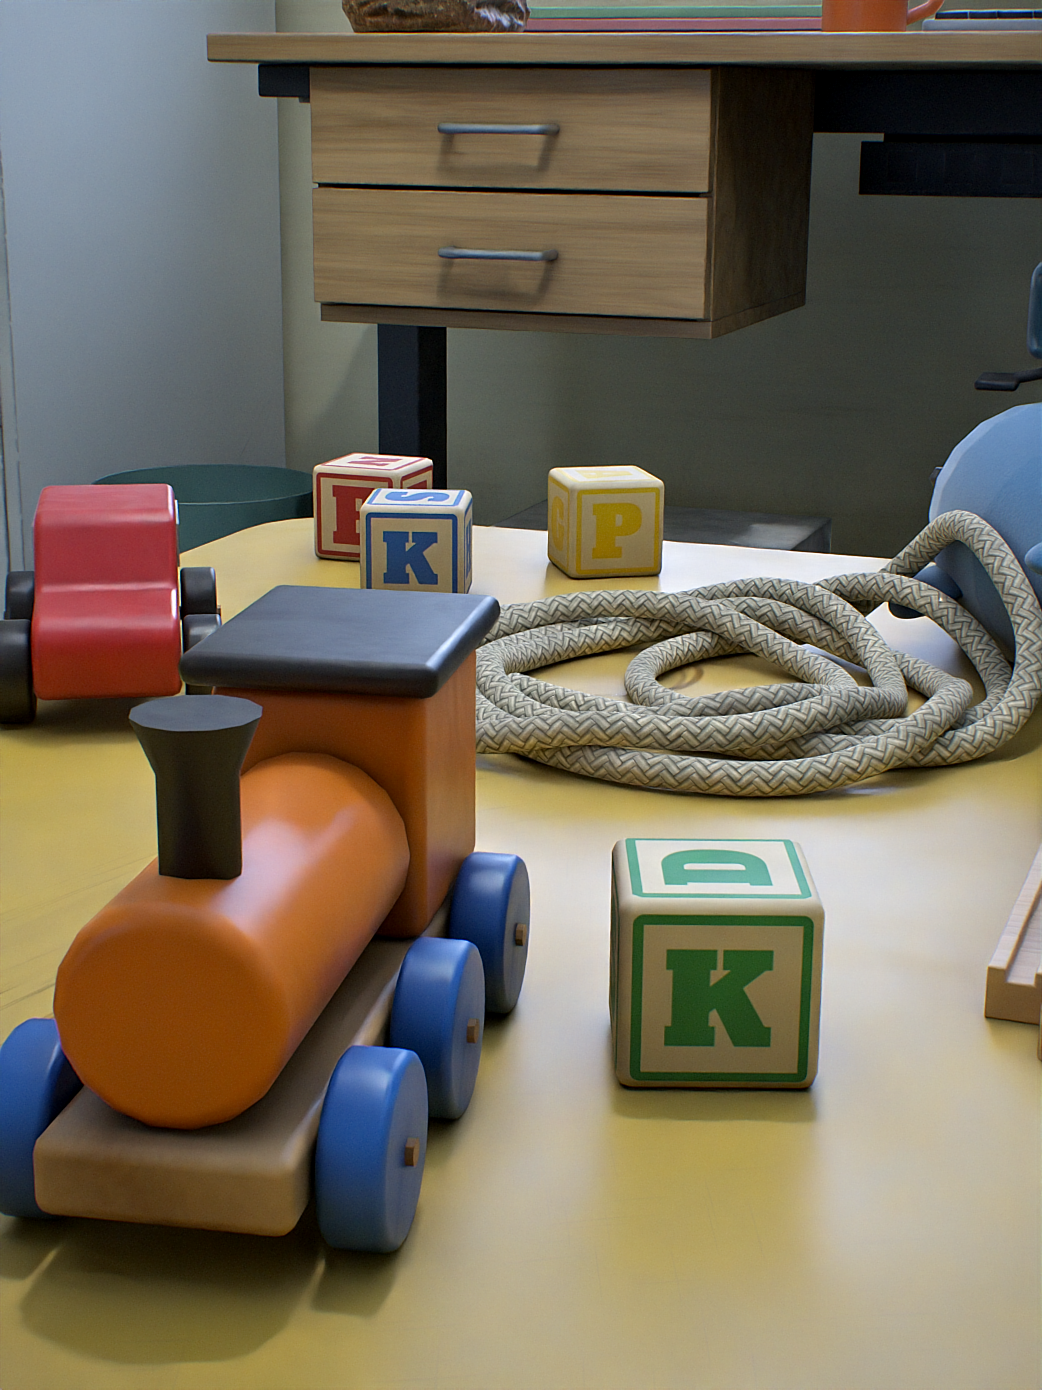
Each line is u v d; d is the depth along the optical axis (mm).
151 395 2529
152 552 680
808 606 753
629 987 421
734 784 603
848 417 2622
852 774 607
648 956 419
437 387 2352
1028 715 650
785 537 2200
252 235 2722
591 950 498
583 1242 371
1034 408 745
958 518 708
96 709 688
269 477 2463
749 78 1934
